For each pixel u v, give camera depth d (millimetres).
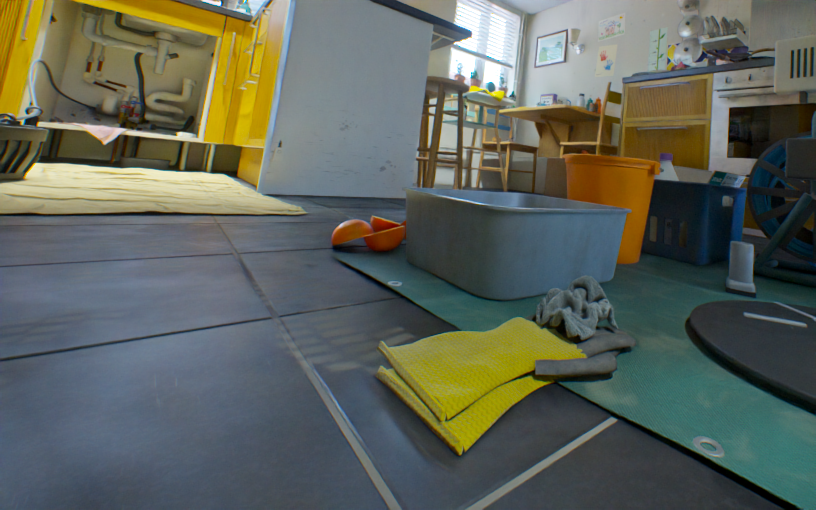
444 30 1996
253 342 337
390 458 220
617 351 378
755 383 348
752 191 895
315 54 1557
